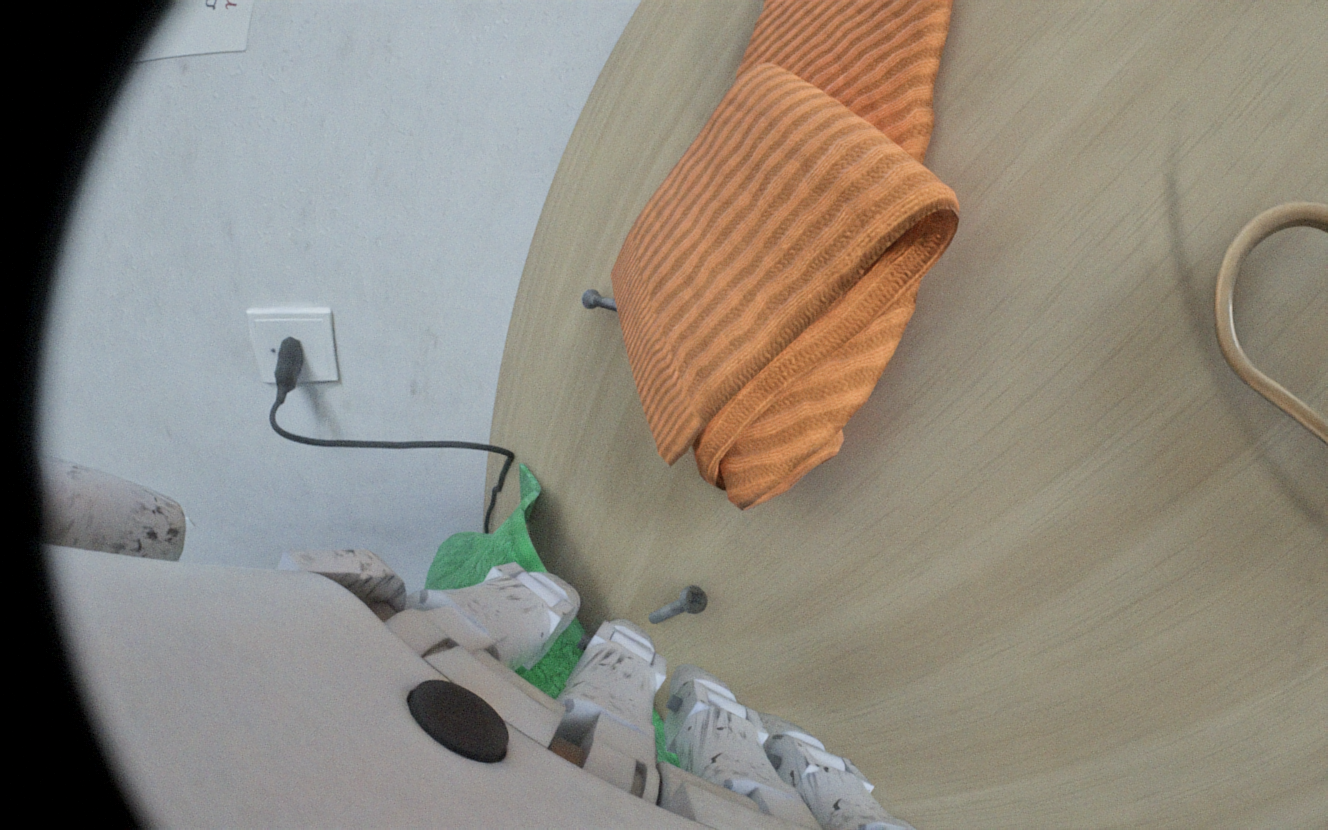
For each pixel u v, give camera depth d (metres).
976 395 0.077
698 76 0.133
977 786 0.076
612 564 0.189
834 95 0.085
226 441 0.197
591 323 0.193
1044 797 0.065
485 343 0.368
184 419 0.142
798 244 0.072
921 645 0.086
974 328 0.076
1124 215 0.056
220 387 0.168
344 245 0.200
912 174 0.062
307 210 0.158
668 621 0.157
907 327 0.085
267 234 0.142
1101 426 0.062
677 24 0.147
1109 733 0.059
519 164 0.254
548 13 0.171
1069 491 0.066
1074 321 0.064
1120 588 0.060
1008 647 0.073
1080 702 0.063
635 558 0.171
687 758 0.051
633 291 0.104
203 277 0.109
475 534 0.287
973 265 0.075
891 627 0.091
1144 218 0.054
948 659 0.082
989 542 0.076
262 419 0.225
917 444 0.085
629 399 0.165
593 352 0.191
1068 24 0.053
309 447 0.290
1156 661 0.055
